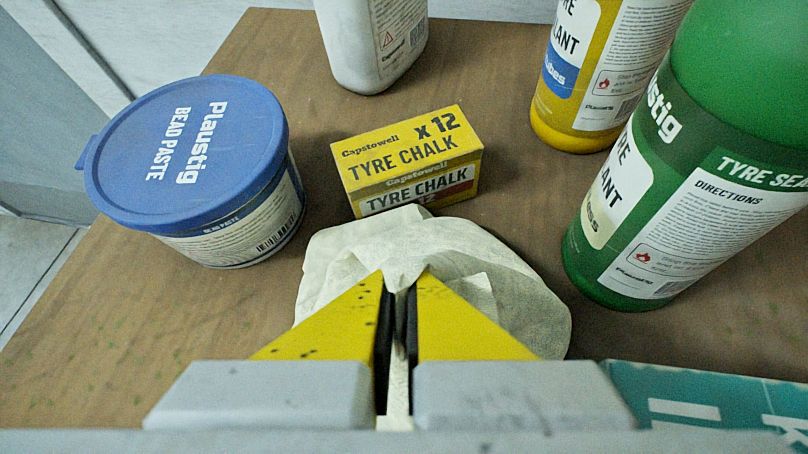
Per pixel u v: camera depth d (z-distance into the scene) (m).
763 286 0.225
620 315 0.223
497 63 0.341
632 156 0.150
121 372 0.226
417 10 0.312
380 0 0.268
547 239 0.250
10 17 0.583
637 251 0.170
